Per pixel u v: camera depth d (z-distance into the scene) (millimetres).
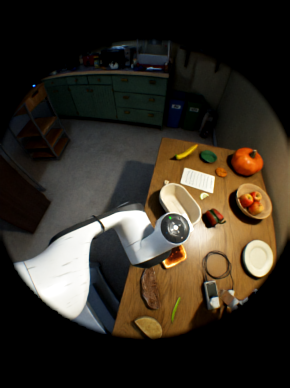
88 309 534
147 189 1692
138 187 1706
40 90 1343
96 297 899
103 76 1713
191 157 967
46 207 1517
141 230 326
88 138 2209
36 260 159
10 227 1381
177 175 878
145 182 1748
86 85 1862
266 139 928
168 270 591
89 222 256
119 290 1126
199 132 2333
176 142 1051
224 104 1940
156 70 1612
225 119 1841
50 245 196
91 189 1682
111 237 1379
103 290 1005
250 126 1178
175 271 589
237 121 1463
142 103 1964
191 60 1728
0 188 915
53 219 1463
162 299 528
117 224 333
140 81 1694
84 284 170
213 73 1802
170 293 541
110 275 1191
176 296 534
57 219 1465
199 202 776
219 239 664
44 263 156
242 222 711
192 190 819
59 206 1551
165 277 576
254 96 1100
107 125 2406
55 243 195
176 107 2051
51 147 1740
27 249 1269
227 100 1828
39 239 1336
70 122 2484
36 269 143
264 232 676
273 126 839
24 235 1347
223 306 499
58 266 161
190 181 852
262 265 569
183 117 2389
